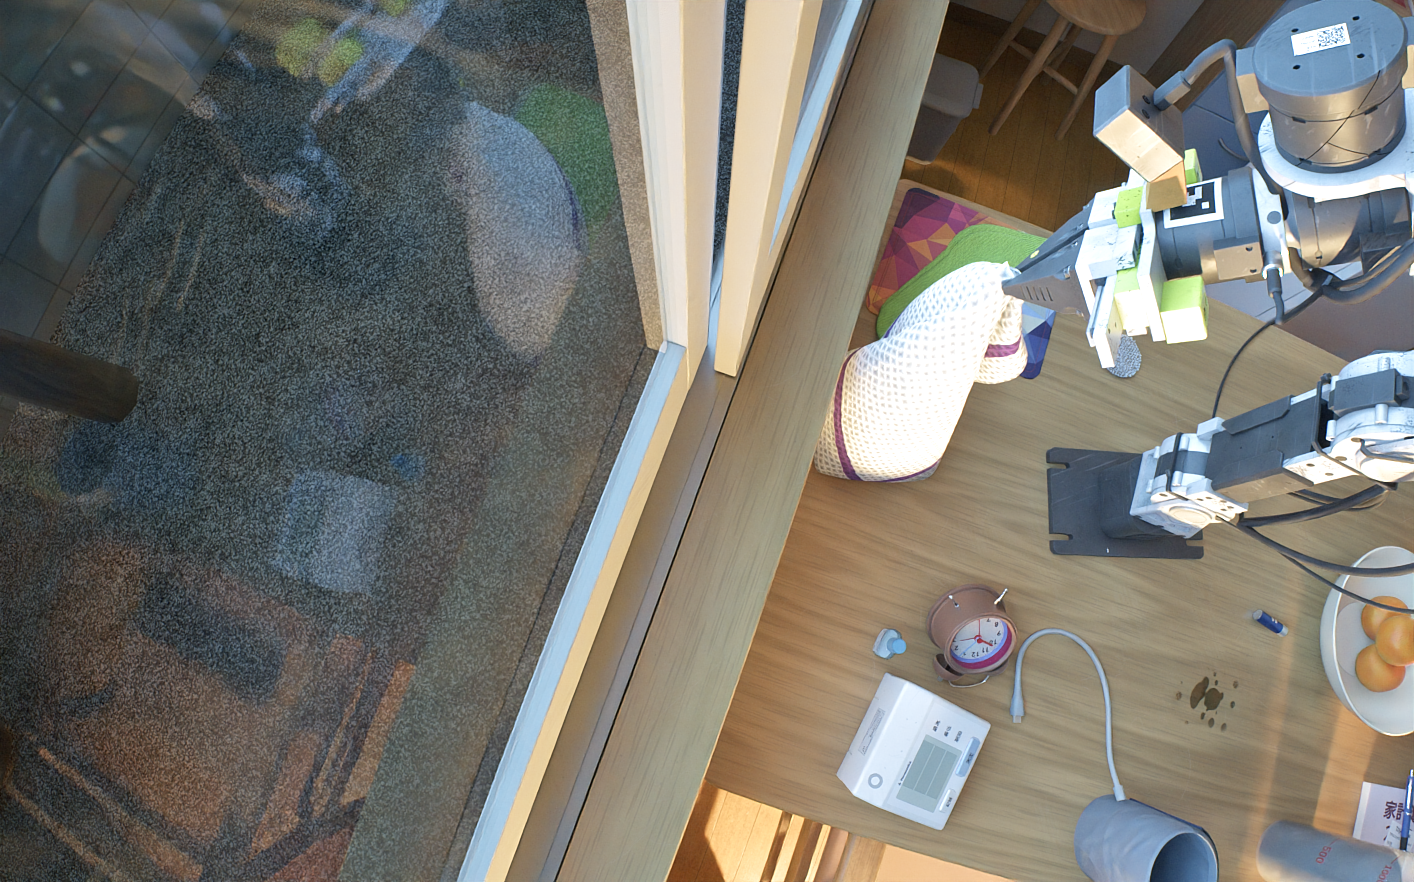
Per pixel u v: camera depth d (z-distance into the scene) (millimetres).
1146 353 781
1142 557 718
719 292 584
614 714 504
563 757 497
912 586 719
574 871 476
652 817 486
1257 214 275
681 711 504
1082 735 678
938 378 500
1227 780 659
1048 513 735
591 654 515
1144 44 1572
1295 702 677
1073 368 776
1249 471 482
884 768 604
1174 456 585
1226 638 698
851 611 714
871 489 745
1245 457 497
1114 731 678
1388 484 401
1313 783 652
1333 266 981
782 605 716
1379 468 370
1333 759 658
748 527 537
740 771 677
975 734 637
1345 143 212
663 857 479
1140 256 303
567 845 481
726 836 1288
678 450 552
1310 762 659
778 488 544
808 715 689
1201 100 1318
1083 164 1648
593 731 498
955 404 526
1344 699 618
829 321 577
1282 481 457
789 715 690
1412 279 903
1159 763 667
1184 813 653
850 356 617
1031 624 707
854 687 695
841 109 630
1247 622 701
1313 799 648
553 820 485
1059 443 755
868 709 685
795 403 560
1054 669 695
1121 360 767
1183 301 295
